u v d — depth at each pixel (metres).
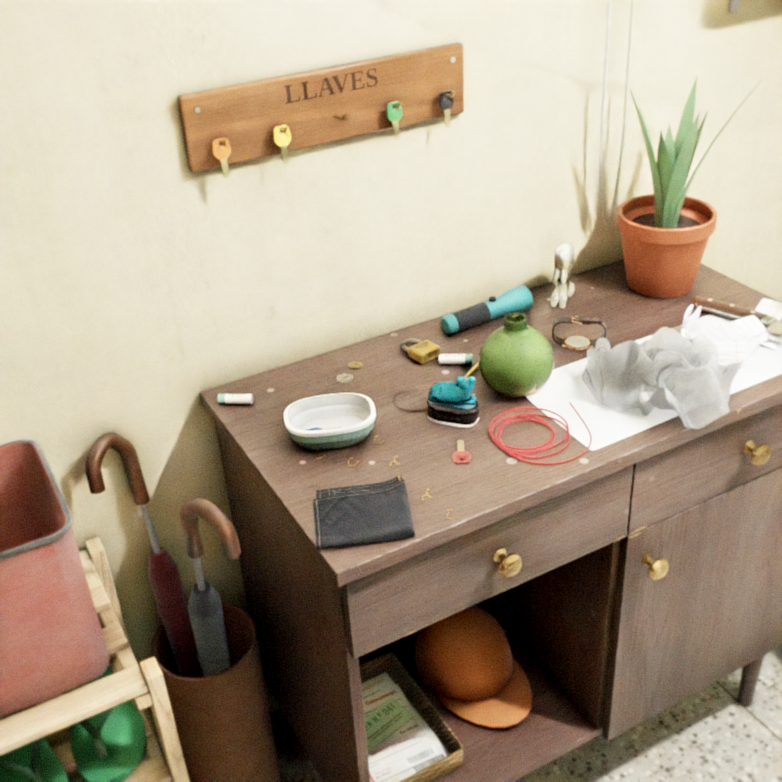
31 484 1.331
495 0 1.411
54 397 1.354
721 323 1.477
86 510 1.460
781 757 1.807
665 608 1.518
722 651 1.669
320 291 1.488
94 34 1.170
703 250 1.596
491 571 1.271
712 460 1.401
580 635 1.572
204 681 1.486
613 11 1.519
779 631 1.738
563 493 1.271
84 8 1.152
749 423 1.405
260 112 1.300
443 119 1.458
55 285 1.284
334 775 1.494
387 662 1.738
